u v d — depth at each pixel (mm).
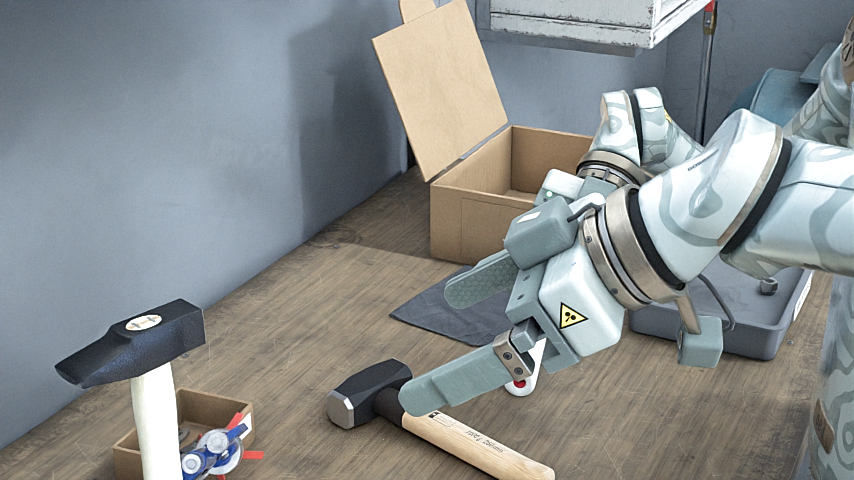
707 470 1172
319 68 1664
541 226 658
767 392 1304
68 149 1244
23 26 1158
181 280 1462
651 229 631
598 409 1274
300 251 1654
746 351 1365
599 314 630
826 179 559
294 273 1589
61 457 1203
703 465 1179
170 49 1364
